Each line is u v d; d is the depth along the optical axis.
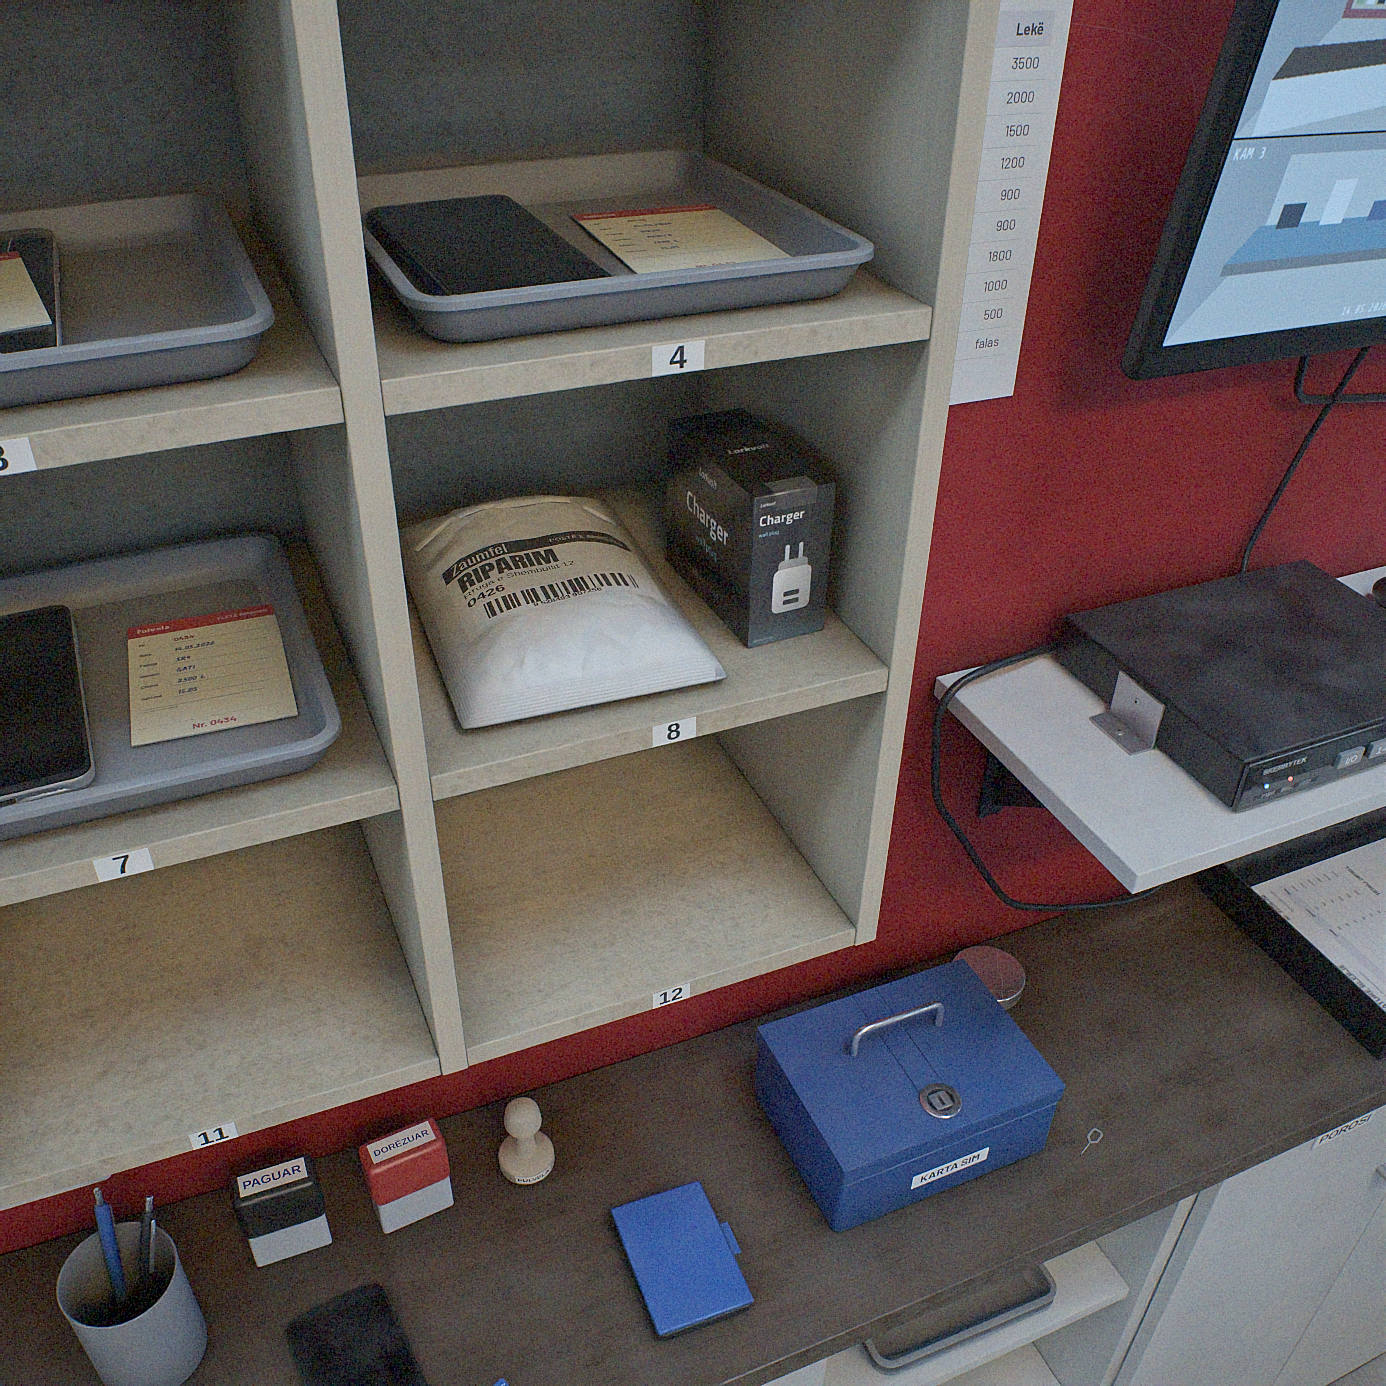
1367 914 1.280
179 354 0.443
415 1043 0.672
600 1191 1.021
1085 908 1.207
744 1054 1.137
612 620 0.618
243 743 0.577
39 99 0.571
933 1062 1.027
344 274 0.434
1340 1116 1.096
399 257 0.574
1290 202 0.773
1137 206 0.859
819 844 0.770
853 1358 1.197
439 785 0.569
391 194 0.630
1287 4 0.673
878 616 0.642
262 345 0.489
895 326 0.535
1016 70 0.765
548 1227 0.994
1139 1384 1.344
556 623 0.614
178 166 0.610
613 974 0.715
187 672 0.619
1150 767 0.931
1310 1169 1.195
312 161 0.410
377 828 0.704
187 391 0.451
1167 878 0.854
